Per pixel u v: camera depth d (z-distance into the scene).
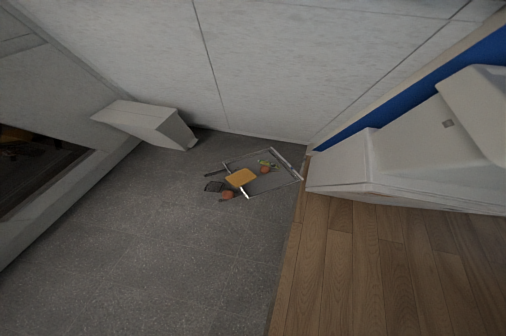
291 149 1.067
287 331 0.567
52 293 0.601
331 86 0.465
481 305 0.630
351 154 0.557
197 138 1.092
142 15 0.361
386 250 0.732
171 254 0.690
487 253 0.741
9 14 0.399
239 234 0.747
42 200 0.620
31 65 0.463
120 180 0.885
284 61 0.411
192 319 0.575
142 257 0.679
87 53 0.524
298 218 0.801
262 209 0.821
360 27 0.303
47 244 0.693
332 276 0.666
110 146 0.798
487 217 0.843
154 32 0.399
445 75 0.331
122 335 0.546
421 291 0.648
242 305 0.602
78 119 0.625
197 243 0.718
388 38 0.313
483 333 0.583
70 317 0.566
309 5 0.291
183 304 0.598
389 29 0.298
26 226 0.605
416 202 0.457
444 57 0.314
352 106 0.536
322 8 0.285
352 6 0.281
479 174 0.274
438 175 0.330
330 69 0.409
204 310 0.590
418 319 0.599
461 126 0.258
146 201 0.822
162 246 0.706
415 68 0.363
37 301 0.587
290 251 0.714
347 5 0.281
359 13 0.282
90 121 0.668
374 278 0.668
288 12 0.301
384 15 0.279
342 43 0.339
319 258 0.703
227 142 1.081
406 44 0.318
